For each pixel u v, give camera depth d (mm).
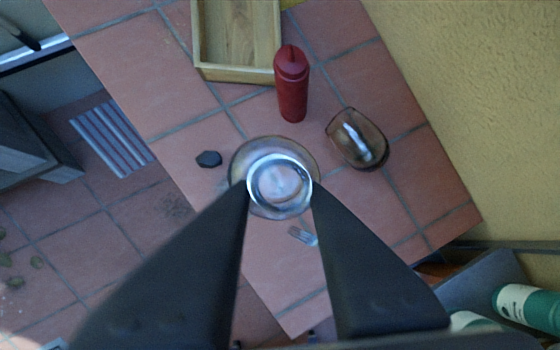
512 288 619
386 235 663
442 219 691
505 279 666
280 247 613
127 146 1229
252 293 1367
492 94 491
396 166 661
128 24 538
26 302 1179
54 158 1024
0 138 868
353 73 632
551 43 373
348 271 84
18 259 1167
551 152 462
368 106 642
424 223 682
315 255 630
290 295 622
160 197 1268
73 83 1116
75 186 1199
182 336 59
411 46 585
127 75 541
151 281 71
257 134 594
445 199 691
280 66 432
